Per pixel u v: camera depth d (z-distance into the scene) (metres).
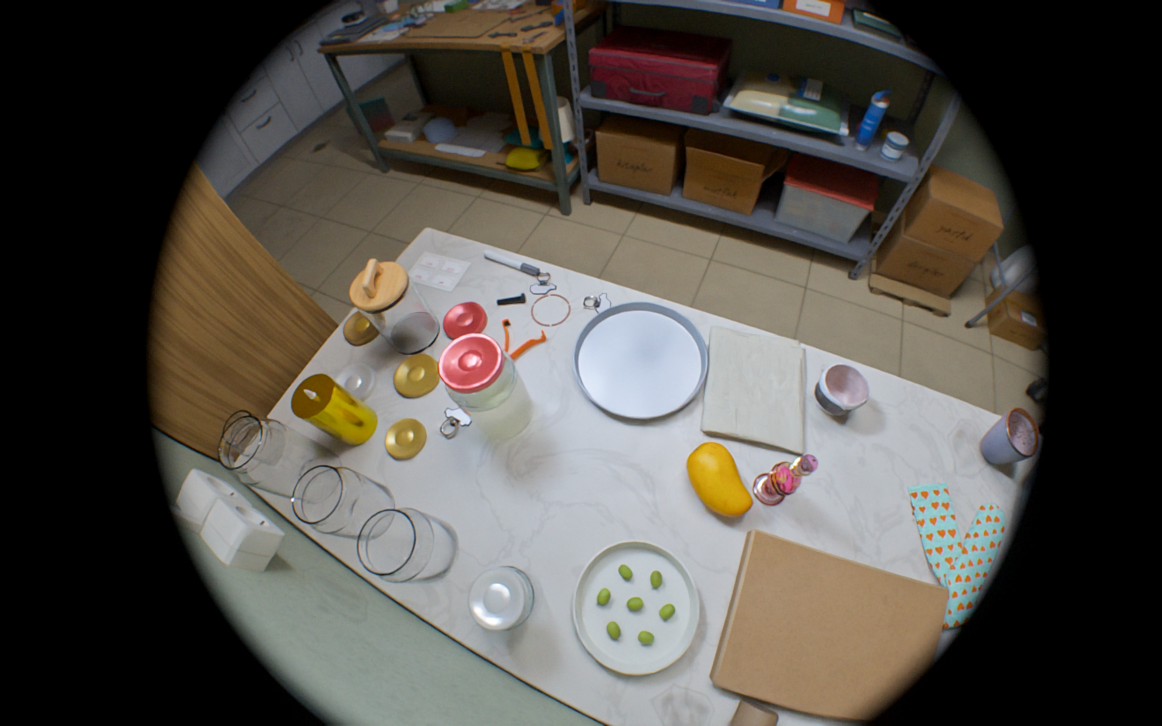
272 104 2.545
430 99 2.644
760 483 0.567
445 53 1.623
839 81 1.576
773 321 1.760
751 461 0.589
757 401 0.626
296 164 2.763
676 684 0.452
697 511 0.559
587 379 0.673
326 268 2.120
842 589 0.466
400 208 2.336
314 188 2.553
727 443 0.606
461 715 0.313
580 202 2.244
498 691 0.408
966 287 1.801
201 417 0.578
